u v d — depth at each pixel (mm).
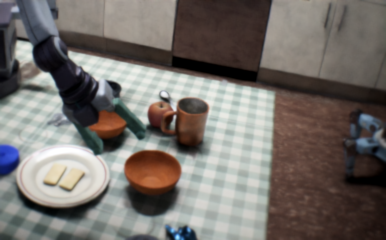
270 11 2651
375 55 2565
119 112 735
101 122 1044
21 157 903
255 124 1120
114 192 842
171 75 1329
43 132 997
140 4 2822
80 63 1342
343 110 2650
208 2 2719
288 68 2744
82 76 690
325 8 2536
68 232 729
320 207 1829
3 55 1074
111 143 990
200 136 1007
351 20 2523
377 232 1683
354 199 1884
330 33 2587
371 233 1678
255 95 1262
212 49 2836
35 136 979
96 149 779
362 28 2523
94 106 704
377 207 1832
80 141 984
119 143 994
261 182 908
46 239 706
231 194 867
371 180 2017
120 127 966
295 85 2847
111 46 3073
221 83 1312
